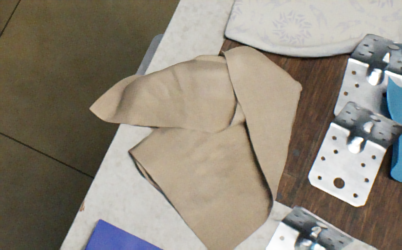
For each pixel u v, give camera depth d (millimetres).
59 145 1999
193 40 1075
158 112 1034
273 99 1034
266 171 1004
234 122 1016
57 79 2051
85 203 1006
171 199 1002
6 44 2077
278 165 1009
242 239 994
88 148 1998
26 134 2006
